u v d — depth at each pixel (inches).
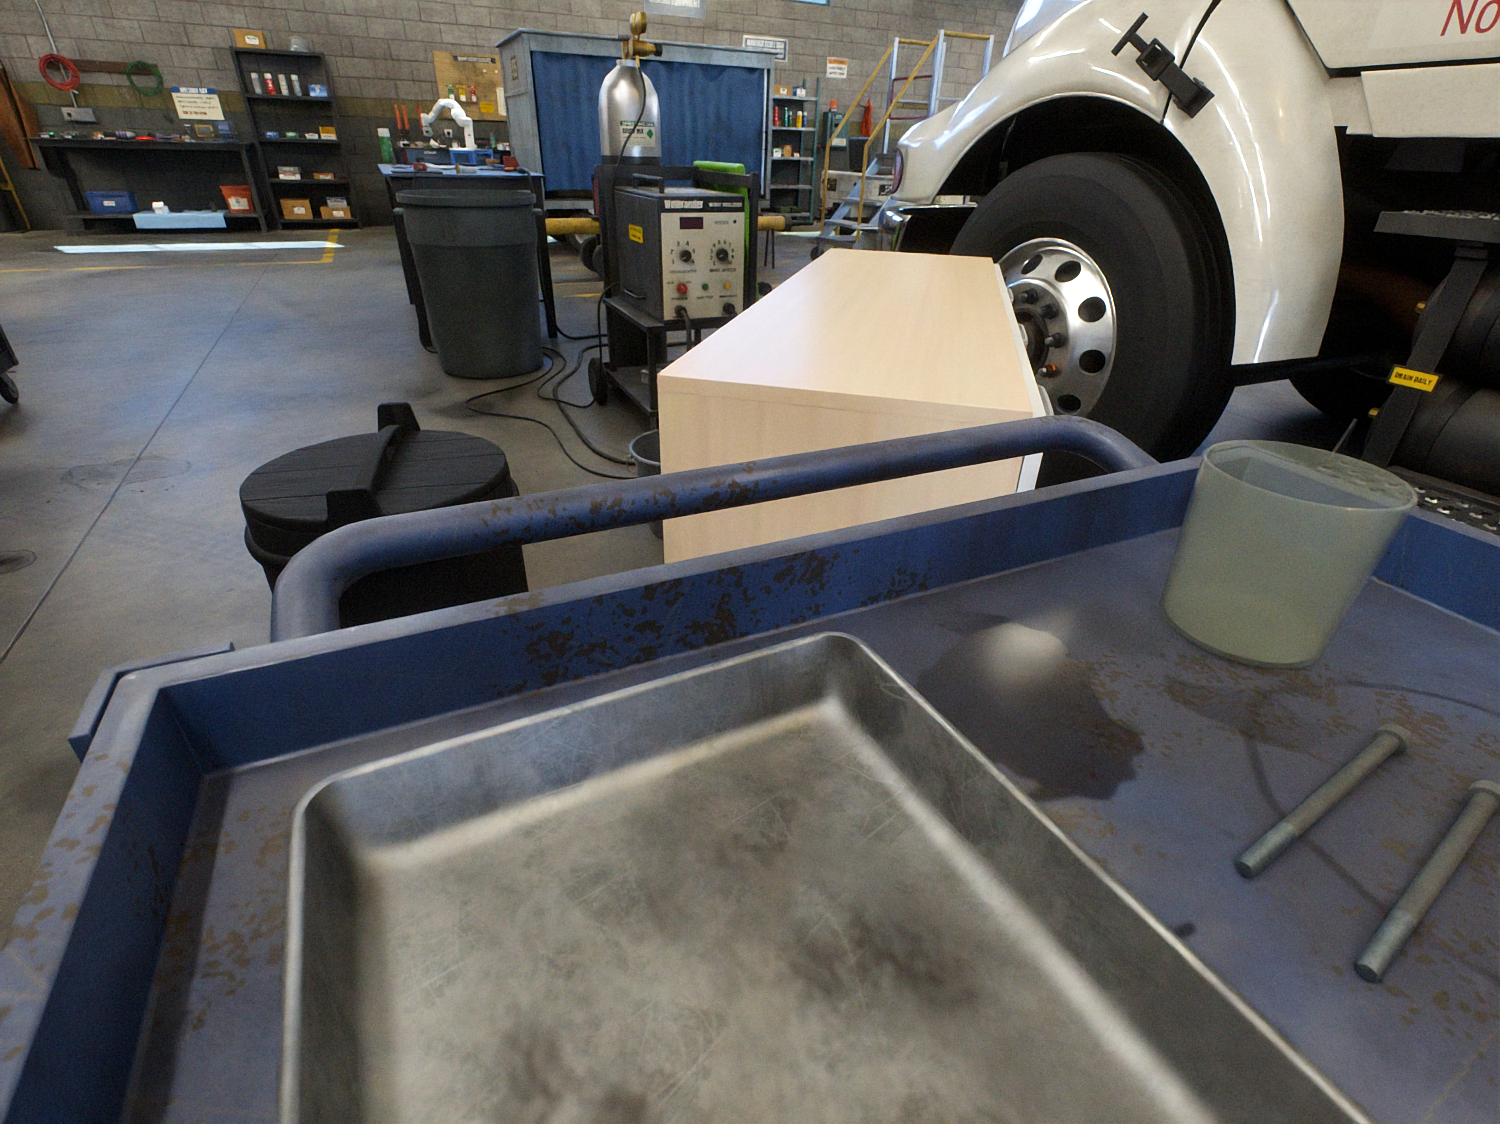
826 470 15.65
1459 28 52.77
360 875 7.93
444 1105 6.18
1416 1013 7.27
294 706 9.59
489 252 128.00
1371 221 78.72
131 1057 6.55
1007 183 87.06
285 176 332.78
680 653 12.00
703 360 32.39
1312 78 61.64
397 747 10.04
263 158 335.15
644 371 117.81
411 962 7.24
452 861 8.26
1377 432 59.80
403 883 8.00
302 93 331.17
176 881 8.11
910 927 7.71
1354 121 60.37
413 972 7.15
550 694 11.09
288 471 48.34
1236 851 8.91
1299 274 62.36
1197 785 9.84
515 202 127.26
